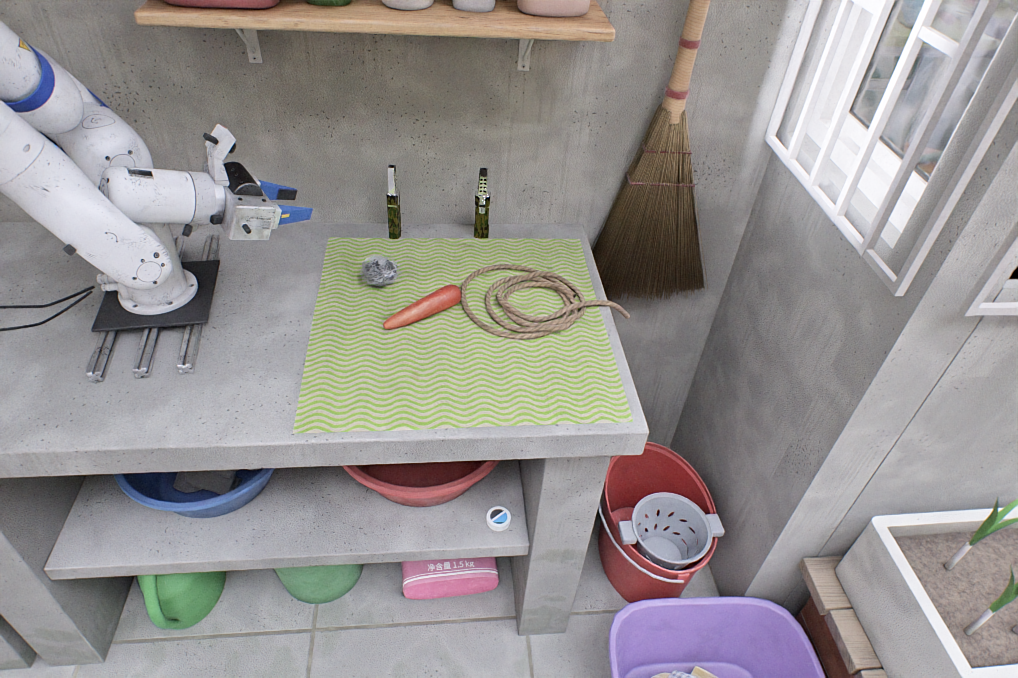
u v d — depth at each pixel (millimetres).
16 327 1121
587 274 1343
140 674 1480
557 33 1048
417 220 1445
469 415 1044
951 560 1243
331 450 1003
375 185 1380
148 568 1292
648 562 1488
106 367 1063
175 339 1131
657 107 1288
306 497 1416
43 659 1453
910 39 946
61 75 898
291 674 1501
